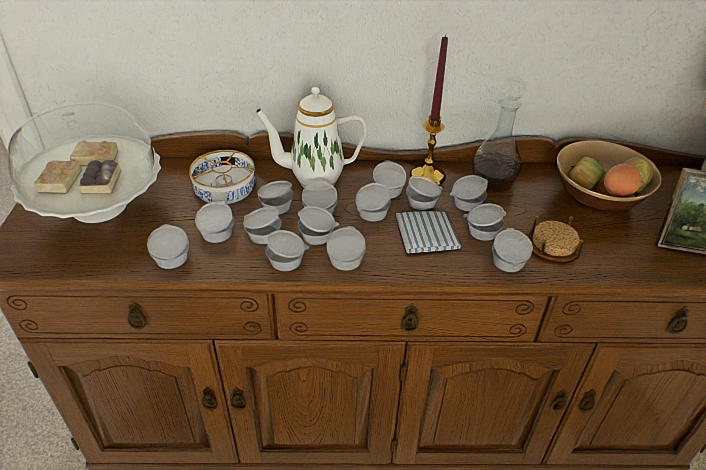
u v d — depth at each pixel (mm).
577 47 1337
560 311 1258
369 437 1598
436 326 1287
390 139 1493
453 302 1236
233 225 1296
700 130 1484
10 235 1254
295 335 1303
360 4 1268
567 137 1494
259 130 1473
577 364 1383
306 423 1545
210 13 1278
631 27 1307
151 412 1504
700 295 1197
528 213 1353
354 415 1521
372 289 1176
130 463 1684
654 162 1511
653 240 1292
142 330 1287
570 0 1267
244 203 1356
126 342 1320
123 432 1566
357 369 1402
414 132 1480
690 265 1235
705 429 1580
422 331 1298
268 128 1308
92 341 1318
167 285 1165
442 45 1226
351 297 1223
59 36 1309
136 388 1433
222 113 1440
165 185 1400
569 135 1490
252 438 1590
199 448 1636
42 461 1772
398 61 1355
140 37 1312
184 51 1335
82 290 1175
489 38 1321
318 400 1474
